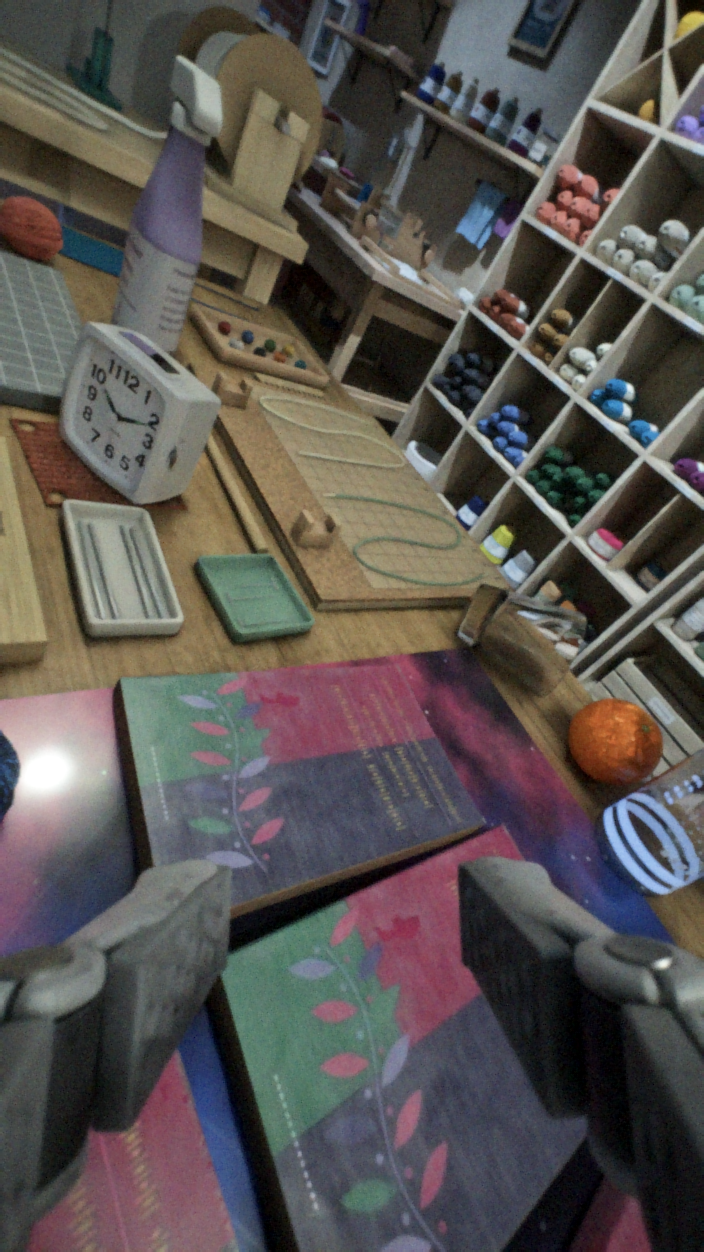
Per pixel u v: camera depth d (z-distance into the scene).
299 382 0.845
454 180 2.675
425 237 2.831
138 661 0.357
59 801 0.275
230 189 0.953
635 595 1.812
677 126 1.656
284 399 0.732
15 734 0.287
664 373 1.959
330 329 3.143
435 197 2.771
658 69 1.735
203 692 0.335
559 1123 0.262
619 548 1.880
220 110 0.487
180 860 0.261
